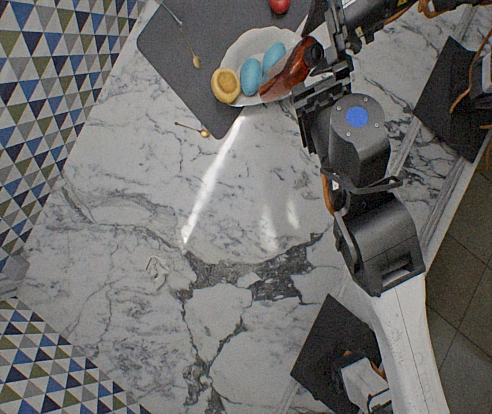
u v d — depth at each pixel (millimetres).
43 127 719
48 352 769
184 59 867
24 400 628
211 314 851
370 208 386
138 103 865
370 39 556
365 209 383
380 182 353
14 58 570
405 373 355
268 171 862
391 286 345
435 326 1600
